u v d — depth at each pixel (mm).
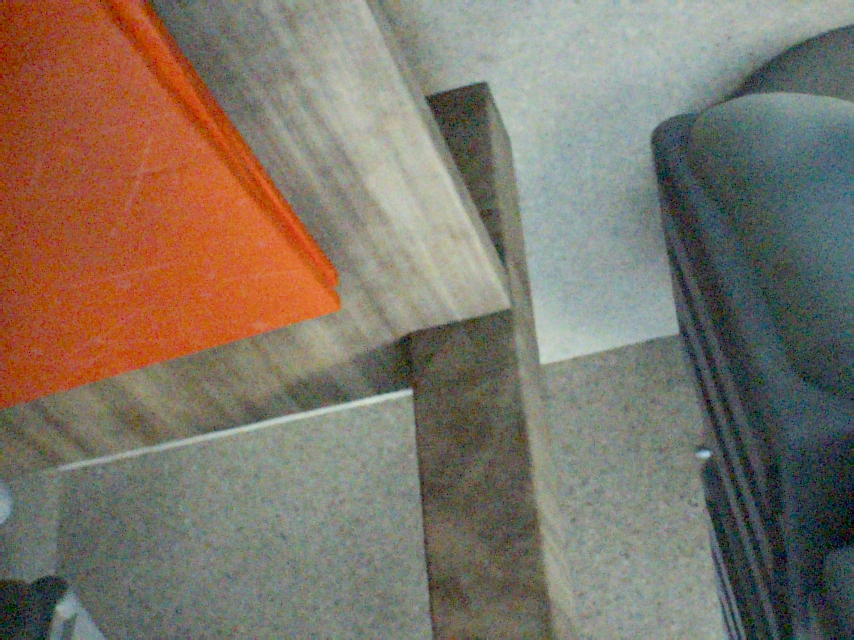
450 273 656
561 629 598
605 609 934
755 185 67
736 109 73
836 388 55
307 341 688
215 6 490
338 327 682
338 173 582
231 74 521
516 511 623
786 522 58
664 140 74
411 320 685
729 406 67
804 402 55
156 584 1022
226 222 557
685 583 931
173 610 1005
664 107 825
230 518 1041
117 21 458
